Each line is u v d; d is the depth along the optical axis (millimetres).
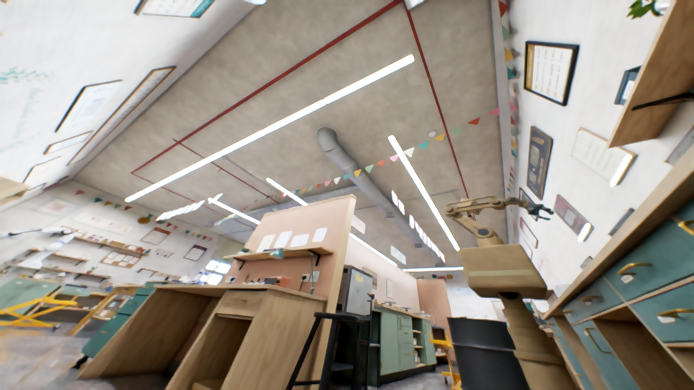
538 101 1760
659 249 504
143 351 1645
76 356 1897
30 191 4100
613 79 1046
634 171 1139
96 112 2264
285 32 2211
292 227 2551
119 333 1575
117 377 1476
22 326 3246
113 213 5807
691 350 595
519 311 961
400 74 2463
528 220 3378
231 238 8304
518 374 1328
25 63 1155
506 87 2237
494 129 2976
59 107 1786
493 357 1391
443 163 3649
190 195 5533
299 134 3391
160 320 1787
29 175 3052
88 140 3107
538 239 3267
